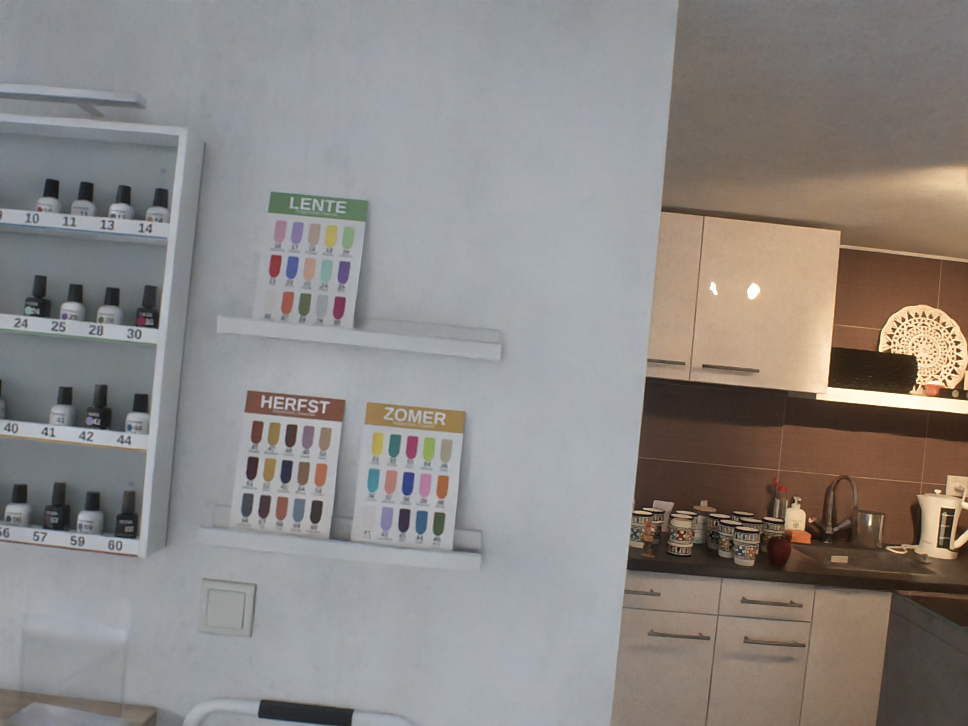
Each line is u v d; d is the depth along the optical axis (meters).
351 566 1.174
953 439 3.111
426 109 1.178
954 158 1.891
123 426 1.164
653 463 3.097
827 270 2.756
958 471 3.111
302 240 1.162
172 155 1.167
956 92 1.494
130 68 1.173
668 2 1.183
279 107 1.176
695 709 2.493
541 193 1.180
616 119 1.182
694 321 2.758
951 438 3.111
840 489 3.105
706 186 2.430
